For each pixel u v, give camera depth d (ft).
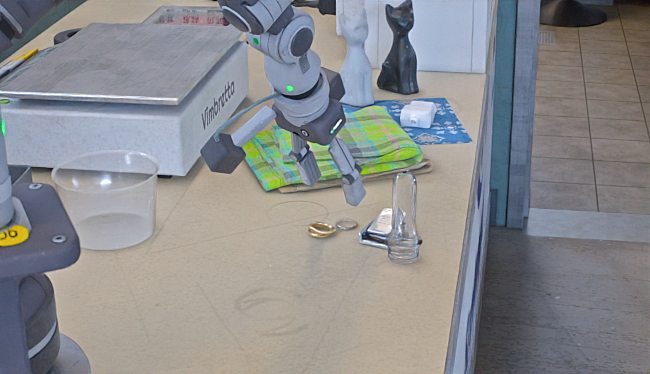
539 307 9.352
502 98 10.261
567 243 10.406
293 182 3.823
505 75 10.172
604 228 10.642
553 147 12.476
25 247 1.189
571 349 8.755
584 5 17.435
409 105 4.425
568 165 12.013
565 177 11.724
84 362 2.603
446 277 3.300
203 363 2.895
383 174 3.940
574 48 15.850
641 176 11.737
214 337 3.010
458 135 4.312
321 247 3.481
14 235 1.209
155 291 3.238
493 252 10.259
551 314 9.246
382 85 4.755
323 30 5.626
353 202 3.393
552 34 16.483
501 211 10.696
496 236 10.552
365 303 3.168
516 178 10.500
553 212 10.957
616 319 9.155
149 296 3.212
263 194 3.841
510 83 10.193
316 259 3.410
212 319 3.095
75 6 10.553
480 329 9.049
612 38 16.314
